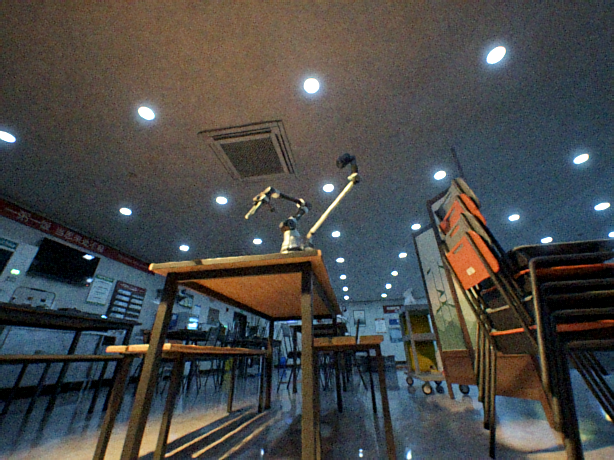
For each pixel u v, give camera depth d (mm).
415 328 3365
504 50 2027
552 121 2683
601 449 1014
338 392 1884
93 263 4592
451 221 1217
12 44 1891
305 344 869
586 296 832
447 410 1783
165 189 3539
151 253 5608
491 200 4056
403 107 2475
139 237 4873
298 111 2480
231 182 3444
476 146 2977
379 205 4090
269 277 1202
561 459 935
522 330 890
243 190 3615
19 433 1553
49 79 2130
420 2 1738
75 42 1892
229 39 1904
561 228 5510
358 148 2948
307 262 1008
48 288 3939
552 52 2058
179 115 2480
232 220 4386
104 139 2718
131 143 2779
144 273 5820
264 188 3588
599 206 4690
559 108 2540
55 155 2904
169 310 1025
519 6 1775
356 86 2268
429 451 1053
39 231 3892
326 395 2650
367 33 1896
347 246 5586
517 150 3057
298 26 1843
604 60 2128
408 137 2821
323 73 2155
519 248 918
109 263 4988
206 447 1192
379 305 11113
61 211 3965
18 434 1531
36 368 3293
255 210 1254
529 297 850
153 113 2445
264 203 1314
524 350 896
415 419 1569
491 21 1851
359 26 1854
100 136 2680
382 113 2530
